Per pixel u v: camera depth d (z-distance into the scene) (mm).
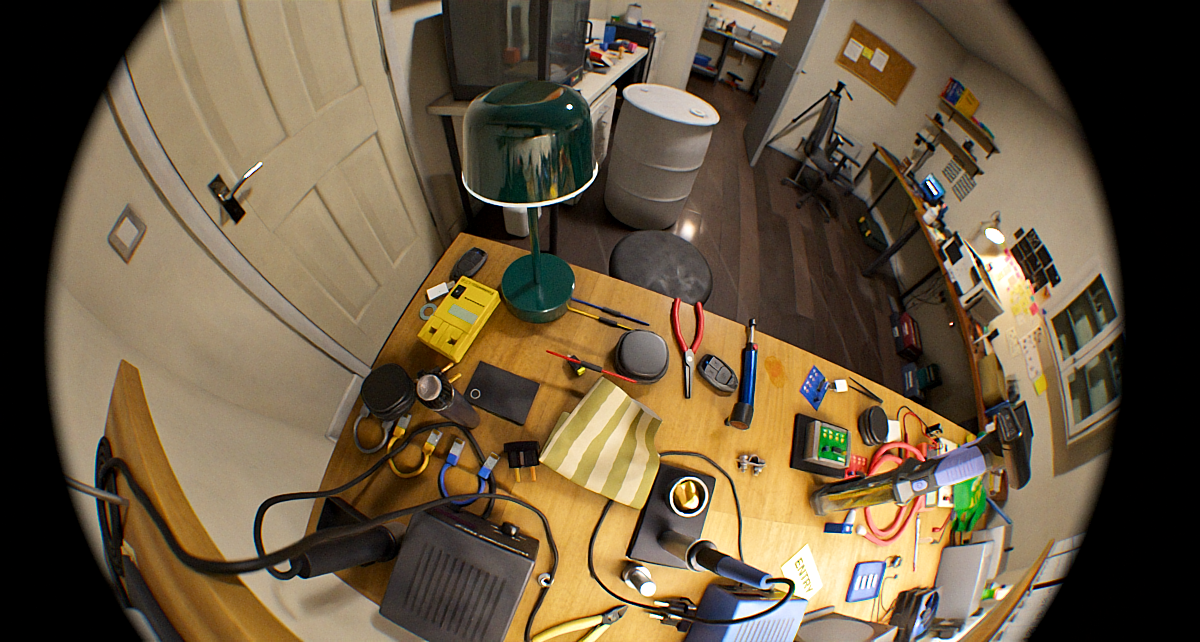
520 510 338
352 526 110
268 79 305
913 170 1594
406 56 685
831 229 2064
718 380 426
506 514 334
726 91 3359
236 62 184
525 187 228
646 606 231
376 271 1091
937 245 1074
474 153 213
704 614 264
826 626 216
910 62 946
